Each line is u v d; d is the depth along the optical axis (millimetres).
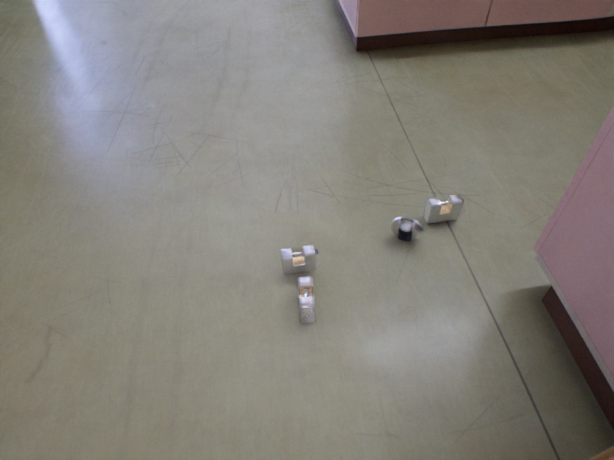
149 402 767
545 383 766
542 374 777
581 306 727
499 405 744
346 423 733
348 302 887
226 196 1106
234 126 1305
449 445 706
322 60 1549
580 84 1399
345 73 1486
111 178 1164
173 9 1886
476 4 1430
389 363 799
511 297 884
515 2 1440
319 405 754
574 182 712
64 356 829
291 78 1476
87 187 1144
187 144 1253
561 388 759
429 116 1306
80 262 979
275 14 1815
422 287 906
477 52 1552
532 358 798
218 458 704
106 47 1671
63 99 1434
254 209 1073
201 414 750
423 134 1249
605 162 636
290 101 1385
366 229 1017
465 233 999
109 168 1192
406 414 740
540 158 1163
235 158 1206
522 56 1526
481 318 855
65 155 1236
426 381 776
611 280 652
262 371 797
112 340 849
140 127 1314
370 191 1102
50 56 1643
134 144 1260
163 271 955
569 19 1507
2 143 1286
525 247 967
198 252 987
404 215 1043
